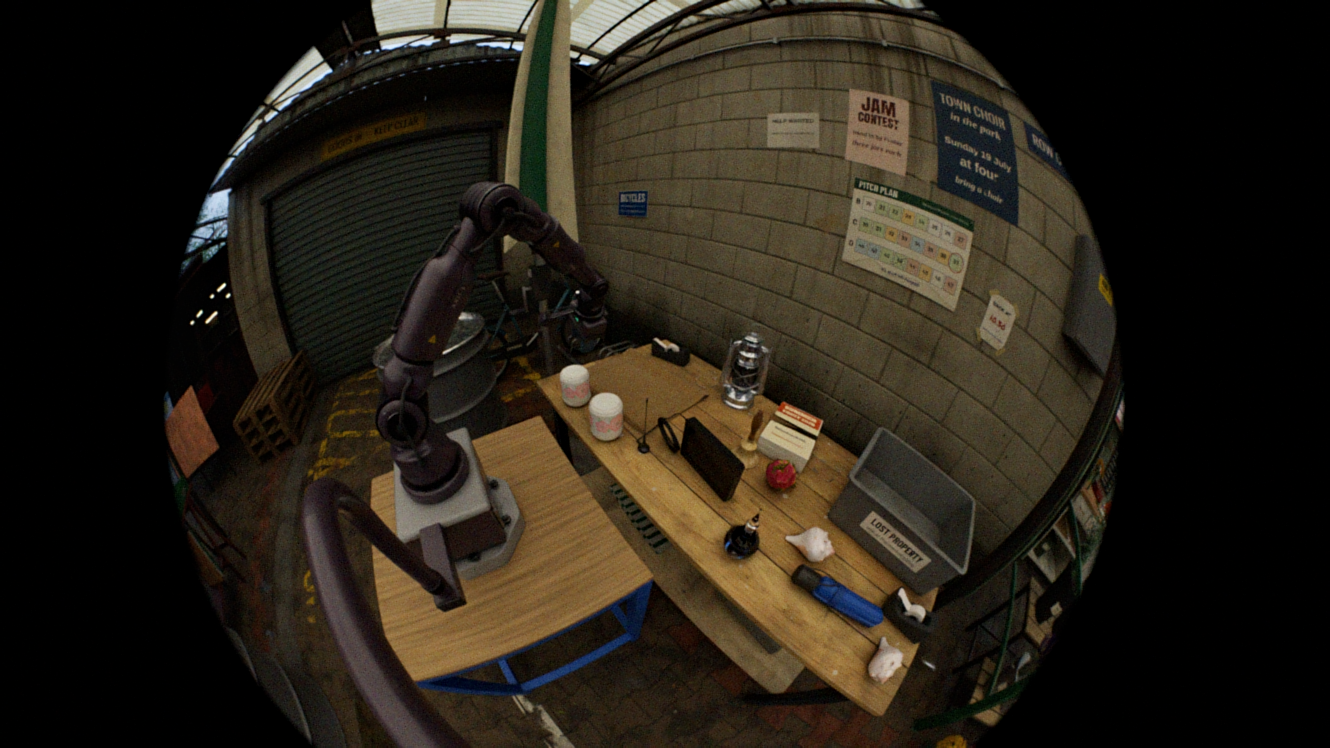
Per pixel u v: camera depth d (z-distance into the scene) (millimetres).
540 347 2972
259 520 697
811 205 1093
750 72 879
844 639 352
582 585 454
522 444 729
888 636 325
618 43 1182
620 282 2573
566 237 415
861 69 460
